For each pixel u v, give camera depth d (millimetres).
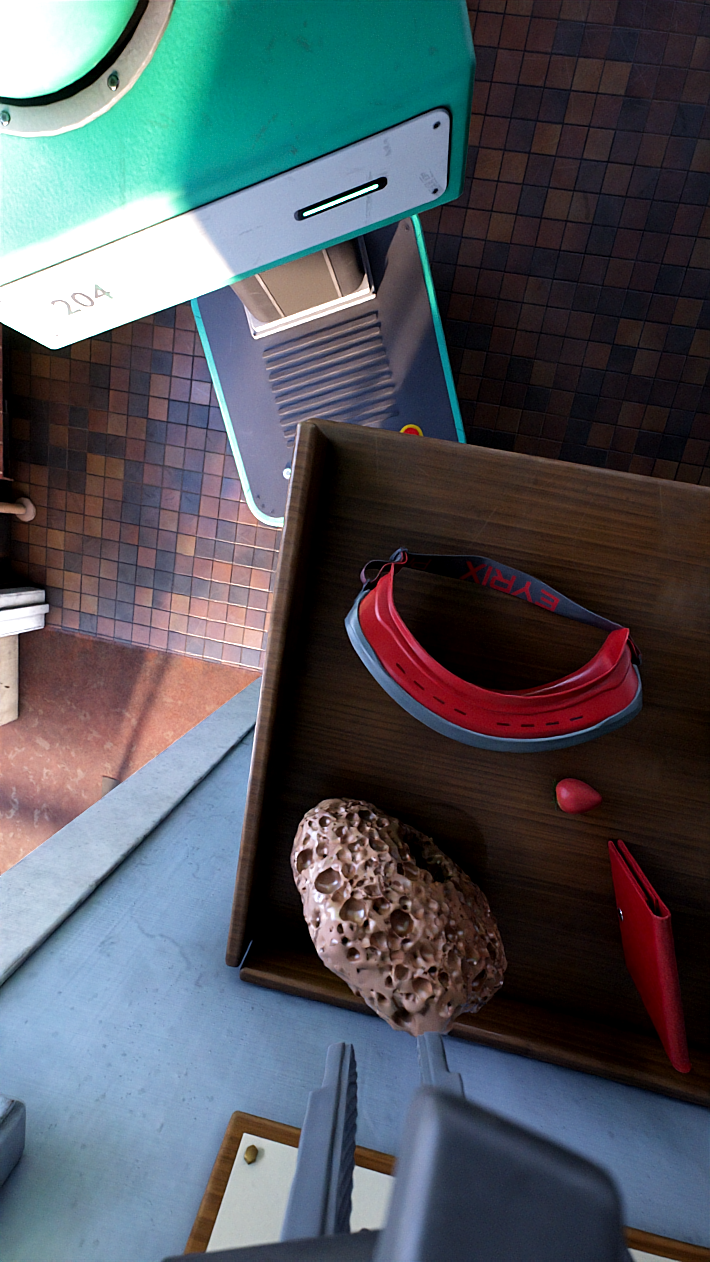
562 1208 52
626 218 1023
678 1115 309
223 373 945
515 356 1102
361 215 272
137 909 385
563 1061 320
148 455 1252
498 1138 56
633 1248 237
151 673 1384
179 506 1271
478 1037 324
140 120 225
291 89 216
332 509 295
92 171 232
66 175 234
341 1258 111
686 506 271
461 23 204
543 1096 304
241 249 275
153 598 1334
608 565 283
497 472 280
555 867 328
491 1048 328
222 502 1255
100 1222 220
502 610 296
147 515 1286
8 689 1409
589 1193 53
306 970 345
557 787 301
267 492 984
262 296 813
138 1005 313
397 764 326
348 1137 167
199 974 341
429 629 304
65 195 236
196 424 1221
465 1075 308
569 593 289
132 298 293
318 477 279
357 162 237
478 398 1130
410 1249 50
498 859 332
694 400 1078
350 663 315
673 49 958
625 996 343
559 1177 54
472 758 319
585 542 282
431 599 300
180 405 1215
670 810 310
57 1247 210
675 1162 284
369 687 317
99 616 1366
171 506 1273
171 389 1210
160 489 1267
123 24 212
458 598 298
